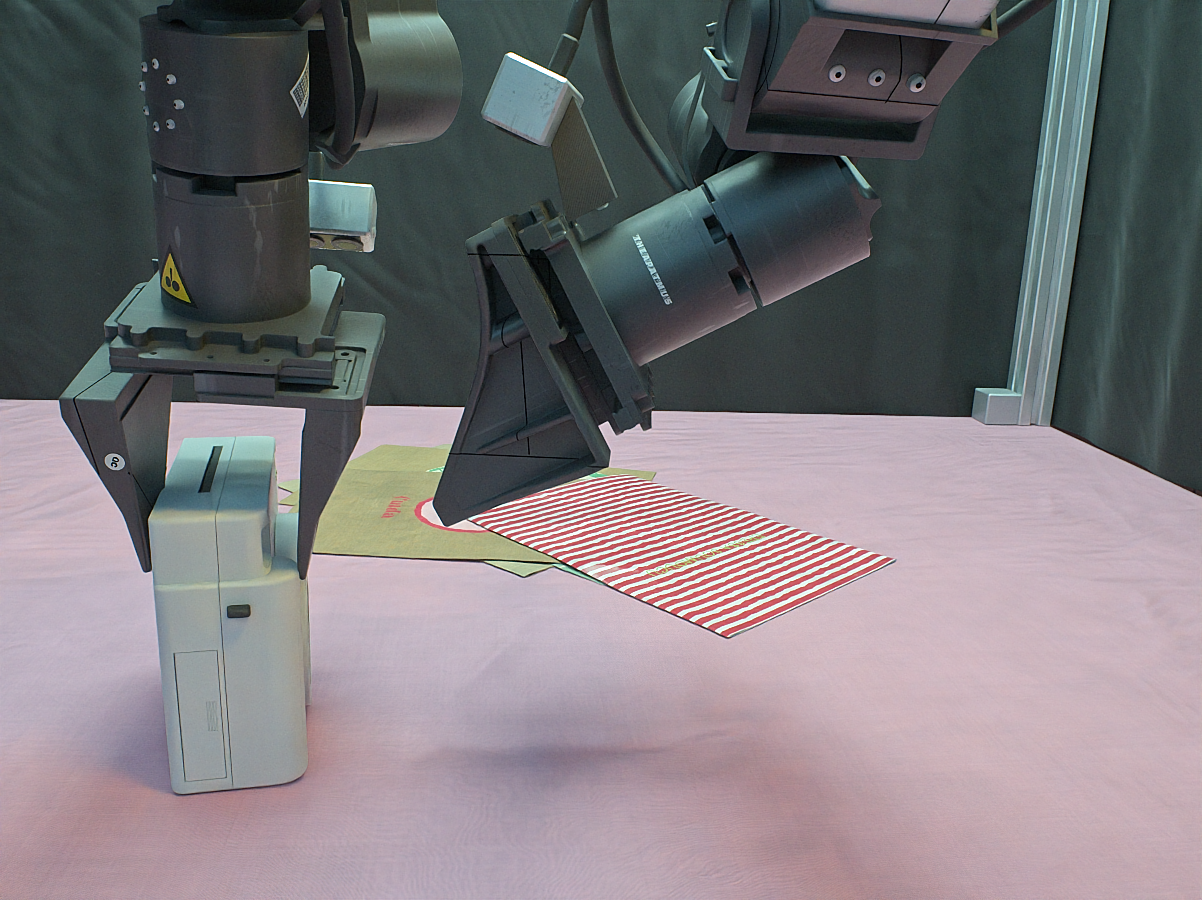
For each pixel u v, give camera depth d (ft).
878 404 3.848
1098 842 1.306
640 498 2.632
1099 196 3.499
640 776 1.426
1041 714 1.637
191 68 1.079
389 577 2.093
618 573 2.141
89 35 3.241
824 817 1.346
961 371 3.823
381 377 3.629
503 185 3.478
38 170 3.332
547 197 3.529
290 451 2.993
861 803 1.380
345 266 3.504
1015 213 3.698
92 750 1.419
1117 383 3.368
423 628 1.865
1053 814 1.365
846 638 1.896
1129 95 3.332
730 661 1.786
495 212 3.496
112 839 1.231
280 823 1.283
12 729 1.459
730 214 1.261
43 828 1.243
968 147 3.592
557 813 1.333
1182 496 2.914
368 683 1.654
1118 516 2.701
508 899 1.166
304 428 1.235
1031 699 1.686
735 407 3.787
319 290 1.354
